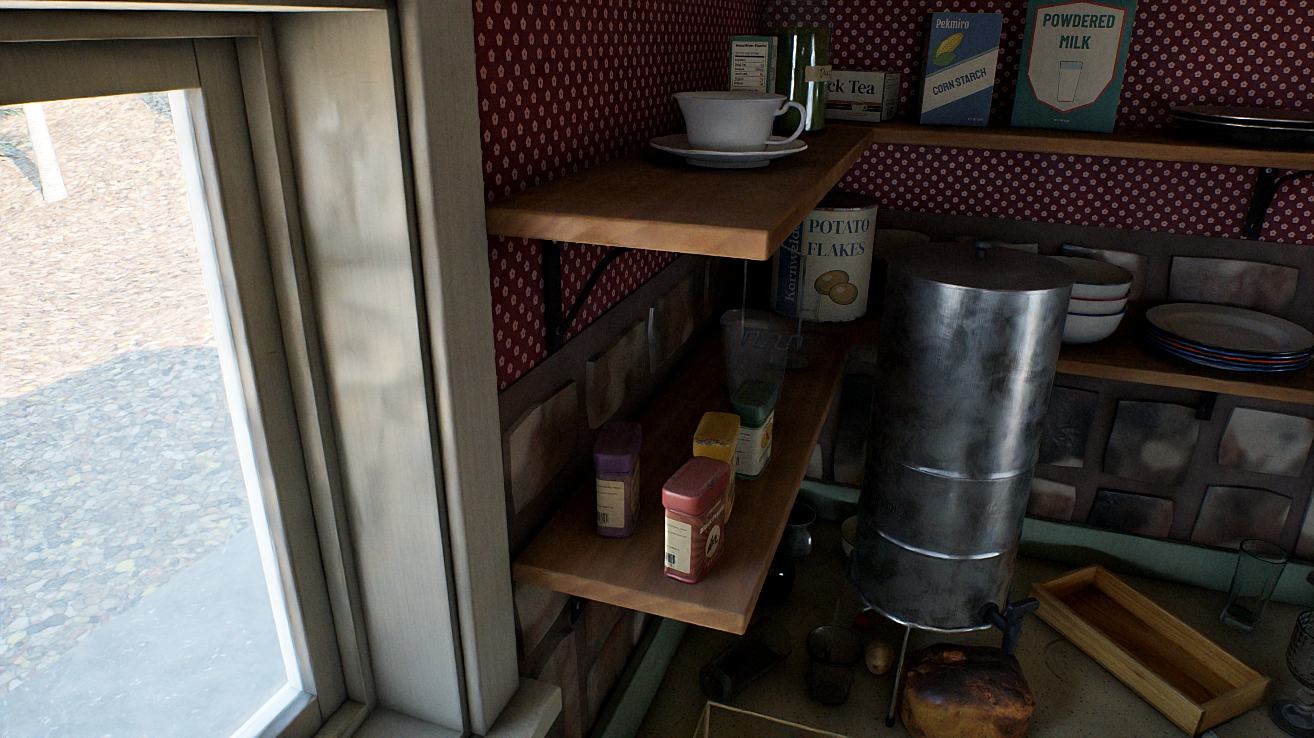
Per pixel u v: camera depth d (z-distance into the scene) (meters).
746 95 0.809
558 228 0.565
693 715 1.132
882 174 1.357
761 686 1.184
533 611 0.759
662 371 1.061
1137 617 1.306
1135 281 1.275
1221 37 1.133
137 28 0.415
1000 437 0.956
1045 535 1.457
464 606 0.638
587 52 0.732
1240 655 1.239
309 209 0.541
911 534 1.031
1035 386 0.944
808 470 1.587
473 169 0.555
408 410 0.574
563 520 0.752
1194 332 1.174
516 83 0.622
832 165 0.780
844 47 1.307
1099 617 1.309
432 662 0.663
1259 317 1.190
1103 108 1.093
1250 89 1.143
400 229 0.522
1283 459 1.292
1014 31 1.219
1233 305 1.238
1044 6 1.084
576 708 0.897
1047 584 1.330
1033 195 1.291
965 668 1.084
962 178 1.318
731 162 0.749
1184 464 1.345
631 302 0.917
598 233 0.556
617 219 0.549
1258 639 1.272
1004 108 1.261
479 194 0.567
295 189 0.537
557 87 0.687
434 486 0.592
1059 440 1.403
